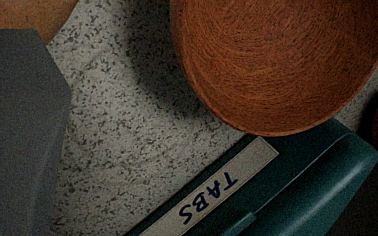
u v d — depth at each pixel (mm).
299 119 227
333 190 222
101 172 252
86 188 253
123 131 246
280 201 232
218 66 226
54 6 150
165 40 233
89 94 229
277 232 222
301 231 224
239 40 238
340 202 227
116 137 246
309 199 223
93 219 264
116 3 214
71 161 242
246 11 235
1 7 139
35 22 147
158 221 267
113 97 235
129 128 247
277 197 235
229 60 233
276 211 229
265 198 238
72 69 220
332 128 246
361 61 231
